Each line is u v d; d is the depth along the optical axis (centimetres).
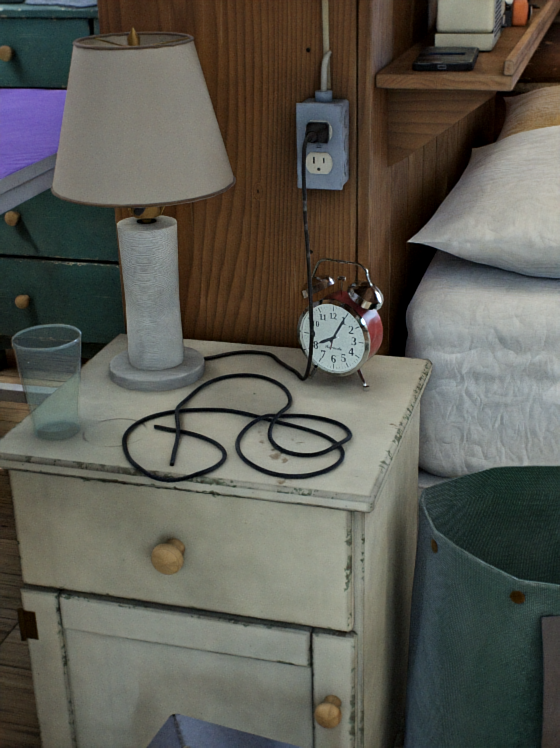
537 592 124.4
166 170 128.5
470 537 152.5
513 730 132.2
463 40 156.8
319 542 121.1
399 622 152.3
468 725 134.5
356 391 141.2
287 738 133.9
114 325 290.4
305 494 118.6
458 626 131.0
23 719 179.7
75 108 129.6
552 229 154.9
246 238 153.4
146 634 132.7
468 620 129.9
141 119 127.0
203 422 134.1
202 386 142.8
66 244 285.2
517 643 127.6
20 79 271.3
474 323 155.6
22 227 286.8
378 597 134.0
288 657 128.3
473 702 132.9
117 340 159.1
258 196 150.6
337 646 125.8
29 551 132.8
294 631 126.7
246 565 124.9
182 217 154.8
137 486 124.9
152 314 141.6
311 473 120.9
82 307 291.0
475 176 170.4
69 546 130.8
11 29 267.0
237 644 129.6
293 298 154.9
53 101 207.9
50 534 130.9
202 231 154.8
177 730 124.3
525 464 161.5
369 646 131.0
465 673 132.3
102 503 127.1
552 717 126.3
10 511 240.1
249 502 121.6
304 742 133.4
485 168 172.7
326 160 140.9
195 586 128.0
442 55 147.3
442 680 135.1
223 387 143.3
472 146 247.4
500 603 126.7
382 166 152.3
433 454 164.9
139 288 140.4
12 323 298.8
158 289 140.5
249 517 122.4
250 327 158.4
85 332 293.7
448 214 161.4
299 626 127.2
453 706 135.2
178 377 142.9
